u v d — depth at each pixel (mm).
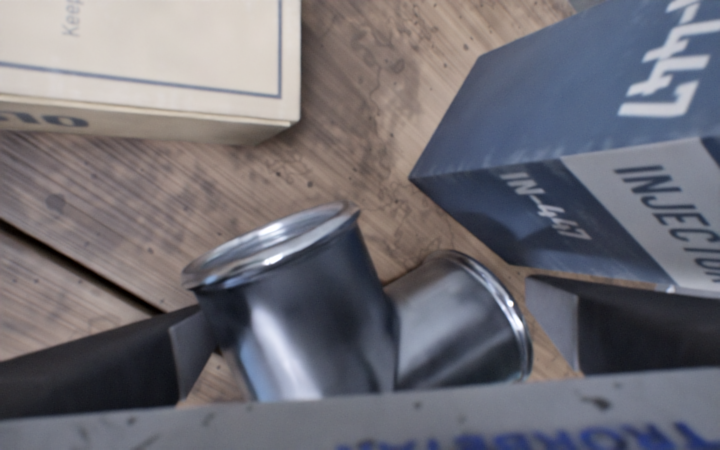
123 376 80
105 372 76
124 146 125
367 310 109
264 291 98
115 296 125
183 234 132
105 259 123
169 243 130
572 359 100
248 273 95
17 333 114
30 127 108
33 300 116
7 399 60
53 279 117
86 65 86
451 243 175
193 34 95
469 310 125
